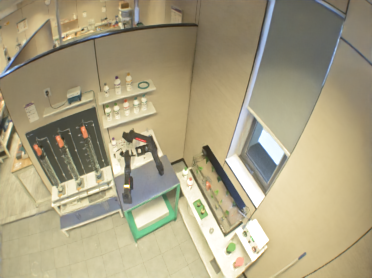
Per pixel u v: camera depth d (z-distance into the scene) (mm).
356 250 636
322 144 918
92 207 2272
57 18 2902
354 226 678
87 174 2287
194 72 2319
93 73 1656
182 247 2356
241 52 1466
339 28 658
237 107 1698
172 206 2768
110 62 1700
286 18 1016
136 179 1942
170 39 1917
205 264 2090
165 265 2156
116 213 2540
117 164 2036
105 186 2223
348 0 491
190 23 1980
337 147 806
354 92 630
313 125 967
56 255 1848
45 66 1281
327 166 897
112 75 1797
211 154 2051
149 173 2019
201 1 1784
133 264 2092
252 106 1595
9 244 1561
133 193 1824
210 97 2104
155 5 3078
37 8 4062
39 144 1604
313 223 1039
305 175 1089
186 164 3266
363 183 624
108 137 2224
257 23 1207
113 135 2252
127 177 1635
